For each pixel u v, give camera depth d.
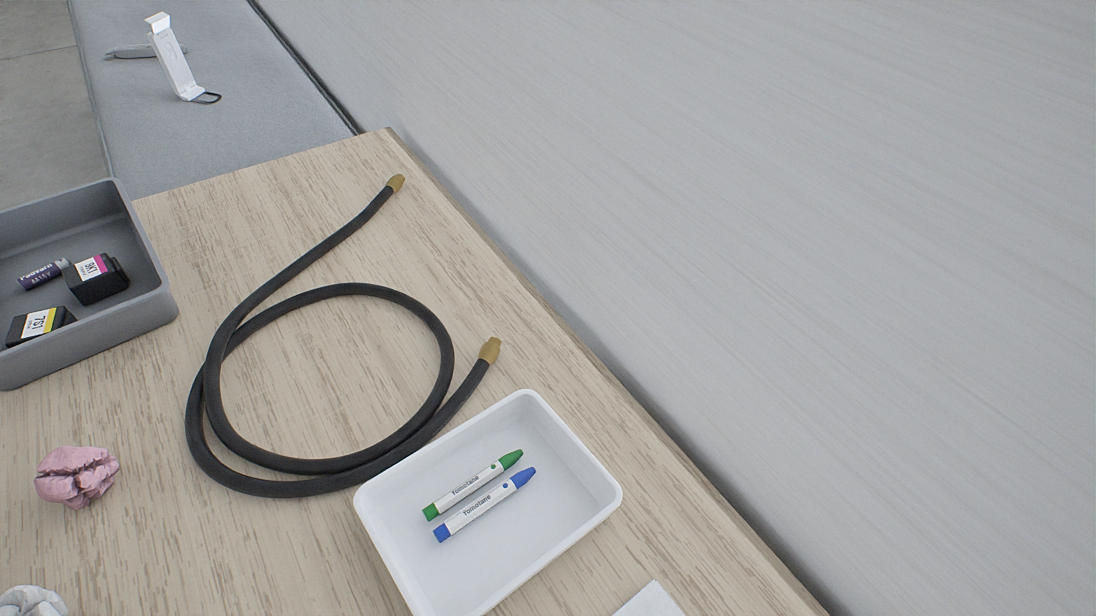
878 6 0.248
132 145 1.034
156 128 1.066
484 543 0.452
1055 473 0.264
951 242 0.262
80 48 1.328
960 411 0.292
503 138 0.613
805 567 0.461
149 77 1.202
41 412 0.531
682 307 0.461
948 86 0.238
